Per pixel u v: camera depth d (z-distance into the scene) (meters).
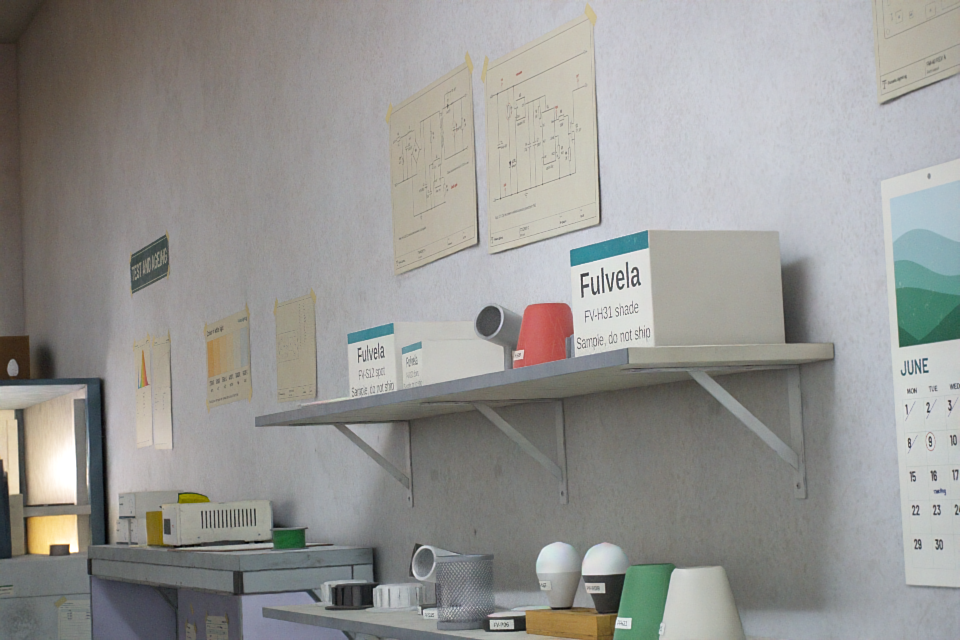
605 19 2.821
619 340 2.298
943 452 2.070
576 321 2.387
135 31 5.740
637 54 2.728
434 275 3.481
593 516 2.884
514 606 3.166
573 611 2.592
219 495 4.915
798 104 2.337
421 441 3.555
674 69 2.627
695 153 2.576
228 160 4.783
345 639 3.739
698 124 2.567
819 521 2.308
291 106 4.282
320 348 4.113
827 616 2.295
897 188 2.141
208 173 4.968
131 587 5.088
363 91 3.828
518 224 3.118
